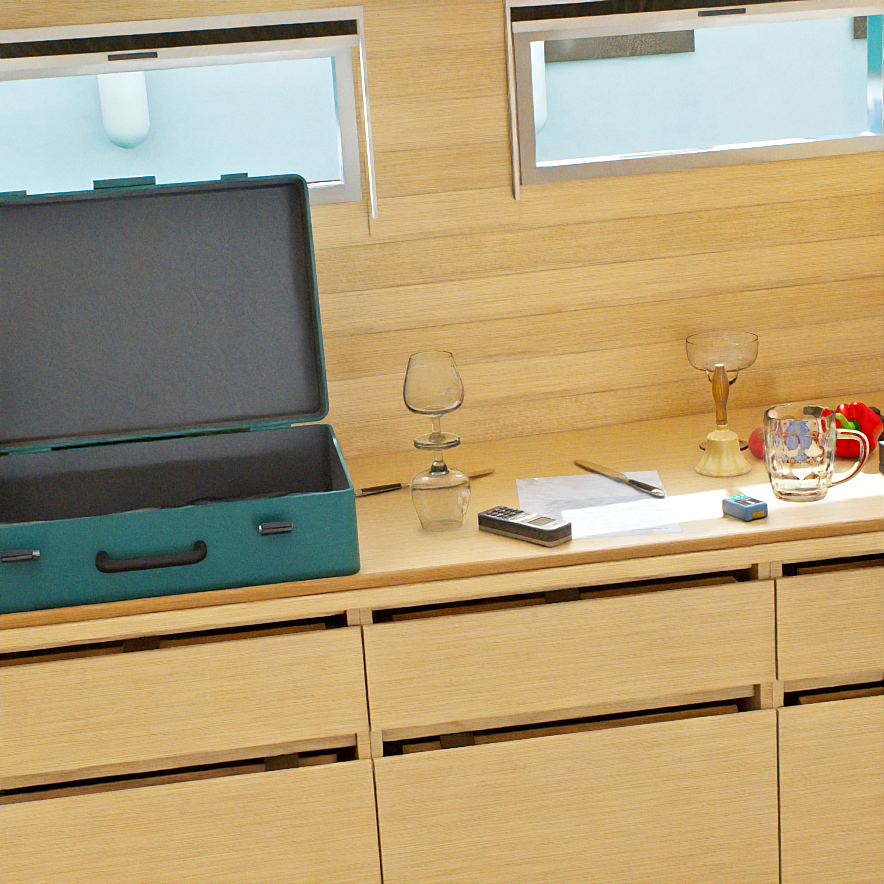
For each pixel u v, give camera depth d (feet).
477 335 8.874
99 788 7.084
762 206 9.084
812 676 7.317
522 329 8.925
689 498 7.803
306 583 6.857
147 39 8.014
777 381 9.347
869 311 9.379
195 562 6.775
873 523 7.153
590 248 8.911
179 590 6.958
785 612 7.222
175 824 7.054
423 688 7.066
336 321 8.678
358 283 8.675
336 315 8.671
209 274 8.287
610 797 7.320
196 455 8.017
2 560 6.630
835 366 9.409
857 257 9.286
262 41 8.049
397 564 7.175
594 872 7.400
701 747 7.324
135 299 8.249
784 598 7.205
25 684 6.808
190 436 8.652
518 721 7.326
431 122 8.557
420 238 8.698
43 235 8.169
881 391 9.494
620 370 9.111
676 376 9.214
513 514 7.471
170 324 8.281
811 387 9.405
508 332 8.911
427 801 7.198
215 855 7.116
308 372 8.388
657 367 9.158
